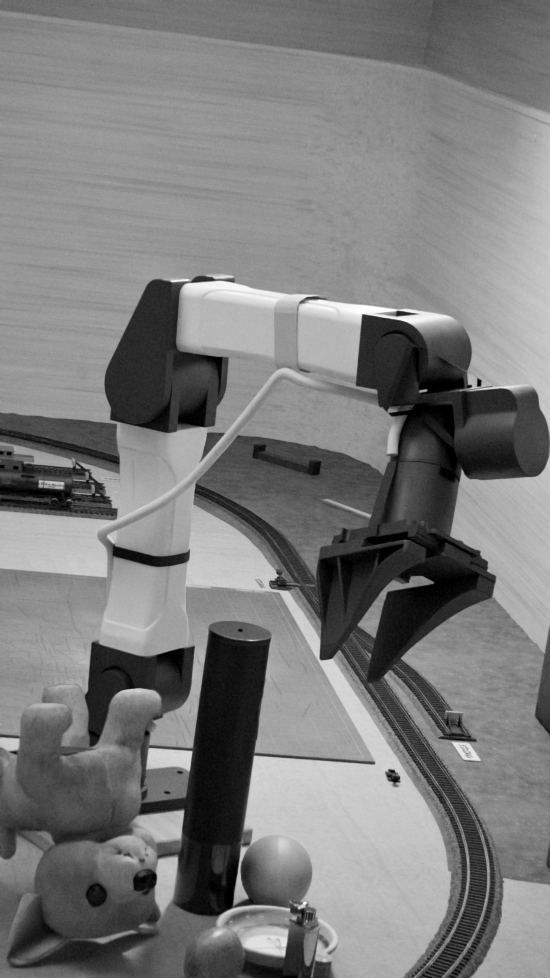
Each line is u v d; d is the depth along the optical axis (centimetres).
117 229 370.8
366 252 372.6
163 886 209.1
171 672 217.6
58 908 190.7
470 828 230.3
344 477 365.0
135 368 209.5
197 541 319.0
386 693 266.1
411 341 195.5
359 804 234.3
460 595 194.4
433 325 197.2
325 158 372.9
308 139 372.5
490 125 330.4
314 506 345.2
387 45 373.8
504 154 323.0
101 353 375.0
